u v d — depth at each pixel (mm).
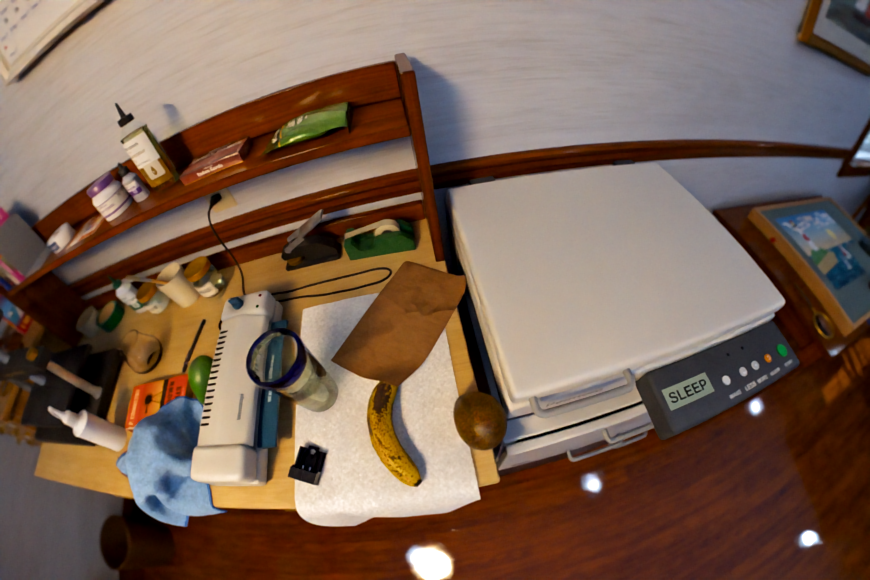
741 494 854
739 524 780
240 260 721
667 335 382
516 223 554
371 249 662
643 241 495
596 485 1039
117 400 506
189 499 374
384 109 474
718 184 839
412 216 726
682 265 452
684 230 502
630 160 676
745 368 372
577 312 426
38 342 506
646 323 398
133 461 329
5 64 179
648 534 874
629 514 941
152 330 629
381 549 981
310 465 410
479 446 371
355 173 655
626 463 1069
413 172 663
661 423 372
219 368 457
